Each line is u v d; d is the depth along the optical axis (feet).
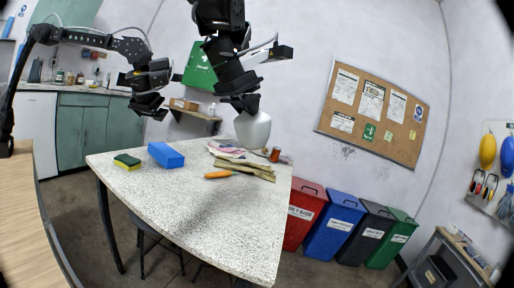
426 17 2.618
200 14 0.720
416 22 2.914
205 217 1.281
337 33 4.054
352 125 4.259
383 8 3.318
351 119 4.250
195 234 1.048
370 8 3.499
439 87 3.068
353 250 3.509
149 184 1.423
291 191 3.808
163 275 2.253
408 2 2.790
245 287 0.969
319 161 4.681
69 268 0.913
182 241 0.937
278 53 0.999
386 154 4.014
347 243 3.729
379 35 3.619
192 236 1.017
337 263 3.700
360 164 4.336
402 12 3.054
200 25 0.829
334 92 4.304
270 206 1.789
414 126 3.611
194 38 5.357
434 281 1.099
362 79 4.009
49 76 2.341
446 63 2.718
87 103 3.416
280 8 4.412
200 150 3.019
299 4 4.217
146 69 1.154
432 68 3.068
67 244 1.447
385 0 3.190
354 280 2.961
